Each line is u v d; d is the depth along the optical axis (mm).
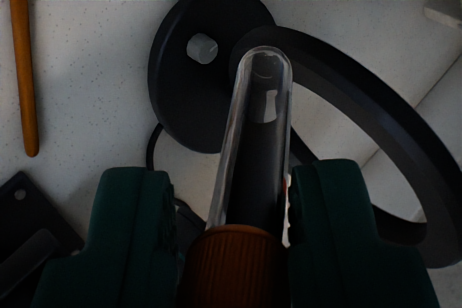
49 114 469
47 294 77
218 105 538
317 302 75
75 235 509
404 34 732
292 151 516
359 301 73
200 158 583
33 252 382
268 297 89
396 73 746
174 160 563
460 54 835
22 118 448
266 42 411
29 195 470
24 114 446
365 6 668
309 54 381
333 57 375
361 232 86
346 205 91
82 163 502
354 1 653
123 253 84
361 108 359
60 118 476
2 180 461
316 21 625
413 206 700
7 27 428
